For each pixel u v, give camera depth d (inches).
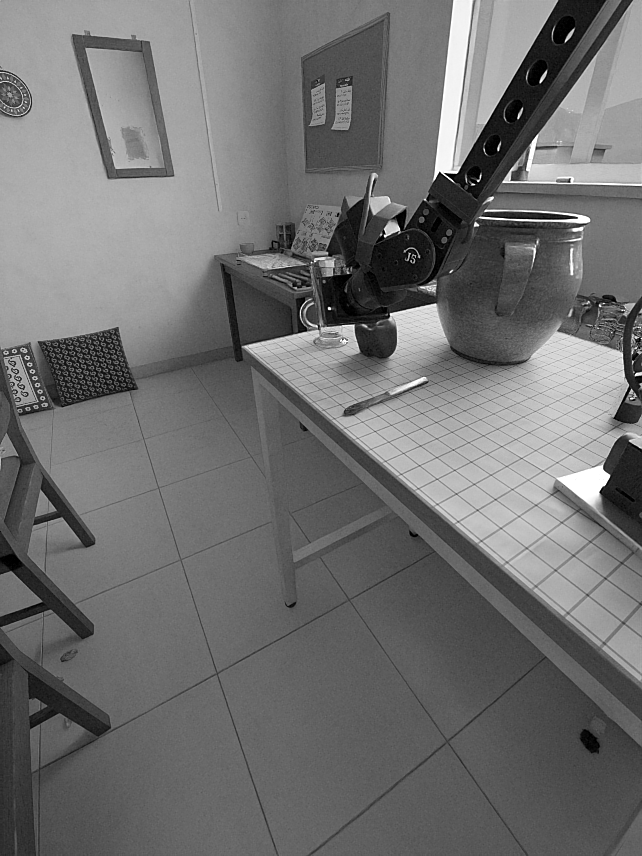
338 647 43.95
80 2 66.44
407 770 34.40
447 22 50.10
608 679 10.22
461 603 48.21
